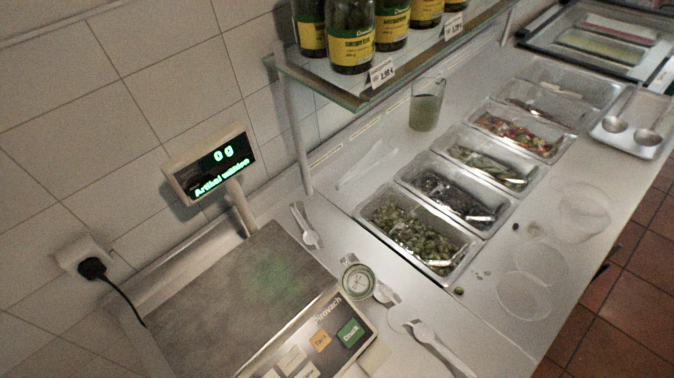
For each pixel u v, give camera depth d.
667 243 1.838
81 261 0.675
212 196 0.879
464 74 1.392
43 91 0.526
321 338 0.712
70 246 0.680
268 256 0.797
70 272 0.668
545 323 0.768
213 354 0.668
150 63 0.611
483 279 0.843
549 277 0.834
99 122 0.604
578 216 0.936
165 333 0.700
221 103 0.755
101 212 0.693
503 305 0.800
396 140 1.176
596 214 0.936
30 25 0.480
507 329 0.766
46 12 0.484
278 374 0.674
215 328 0.700
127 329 0.826
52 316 0.739
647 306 1.642
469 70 1.408
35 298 0.691
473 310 0.797
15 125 0.524
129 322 0.837
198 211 0.872
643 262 1.781
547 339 0.747
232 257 0.802
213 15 0.644
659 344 1.536
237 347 0.673
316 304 0.739
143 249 0.815
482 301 0.809
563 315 0.776
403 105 1.261
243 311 0.718
